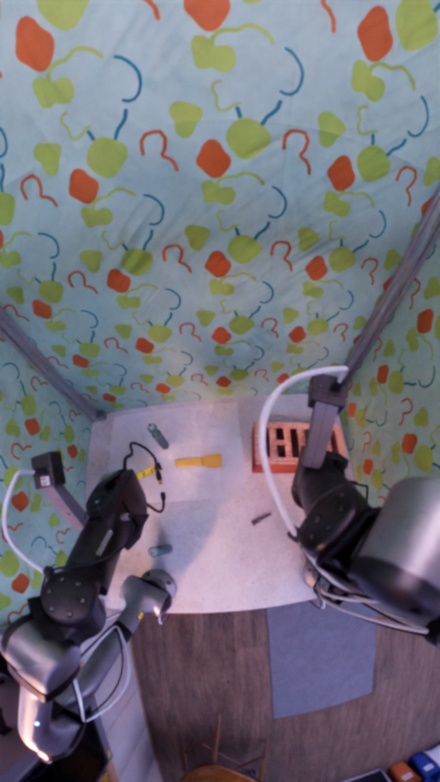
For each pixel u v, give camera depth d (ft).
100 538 0.827
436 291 0.701
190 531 1.963
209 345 1.606
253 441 2.007
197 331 1.454
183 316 1.305
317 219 0.663
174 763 2.450
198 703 3.235
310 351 1.715
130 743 2.045
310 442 0.856
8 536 0.536
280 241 0.815
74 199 0.420
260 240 0.814
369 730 2.613
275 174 0.458
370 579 0.292
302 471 0.963
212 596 1.788
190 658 3.640
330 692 3.213
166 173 0.429
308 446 0.863
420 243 0.584
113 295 1.029
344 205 0.557
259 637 3.800
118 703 2.389
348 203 0.541
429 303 0.787
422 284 0.774
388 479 1.535
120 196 0.484
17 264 0.587
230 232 0.765
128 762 1.665
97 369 1.640
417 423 1.158
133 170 0.383
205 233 0.761
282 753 2.593
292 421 2.273
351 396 1.974
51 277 0.762
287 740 2.762
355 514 0.464
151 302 1.149
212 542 1.934
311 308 1.276
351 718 2.857
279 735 2.841
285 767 2.374
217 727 2.697
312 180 0.464
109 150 0.269
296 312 1.319
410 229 0.569
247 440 2.213
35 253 0.585
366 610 3.848
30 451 1.308
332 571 0.459
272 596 1.781
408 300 0.938
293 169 0.426
